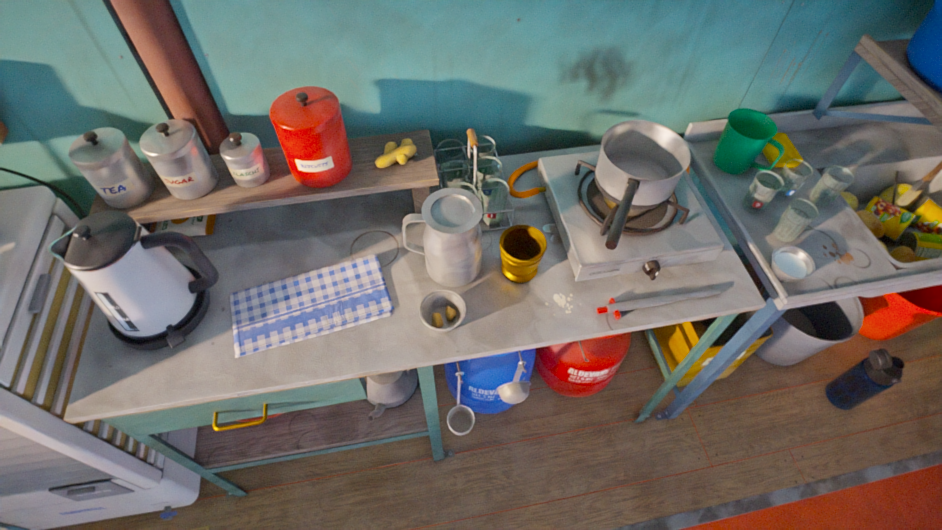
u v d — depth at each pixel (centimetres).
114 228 79.2
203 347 91.8
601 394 166.8
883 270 106.9
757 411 164.0
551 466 153.3
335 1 88.6
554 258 104.8
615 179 93.2
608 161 92.5
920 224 127.5
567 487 149.8
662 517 145.2
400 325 95.2
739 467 153.6
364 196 114.0
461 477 151.1
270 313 95.9
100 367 89.1
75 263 75.6
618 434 159.2
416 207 109.3
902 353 176.8
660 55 110.7
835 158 127.2
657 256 96.8
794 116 128.3
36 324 88.9
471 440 157.5
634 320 96.6
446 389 167.1
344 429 127.4
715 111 127.6
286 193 99.4
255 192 99.4
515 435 158.6
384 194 114.5
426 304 94.6
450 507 146.2
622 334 144.2
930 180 104.4
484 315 96.7
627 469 153.0
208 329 94.0
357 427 127.8
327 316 95.6
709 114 128.1
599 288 100.7
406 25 94.7
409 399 132.3
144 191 96.7
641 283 101.6
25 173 104.0
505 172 119.2
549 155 122.8
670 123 128.2
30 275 89.3
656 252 96.9
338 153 96.2
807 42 115.0
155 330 88.9
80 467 103.1
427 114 112.1
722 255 106.0
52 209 97.1
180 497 132.0
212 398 87.0
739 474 152.4
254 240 106.3
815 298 101.7
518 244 102.0
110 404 85.2
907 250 119.0
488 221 109.9
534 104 115.4
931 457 155.5
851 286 102.9
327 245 105.8
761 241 110.9
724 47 112.0
